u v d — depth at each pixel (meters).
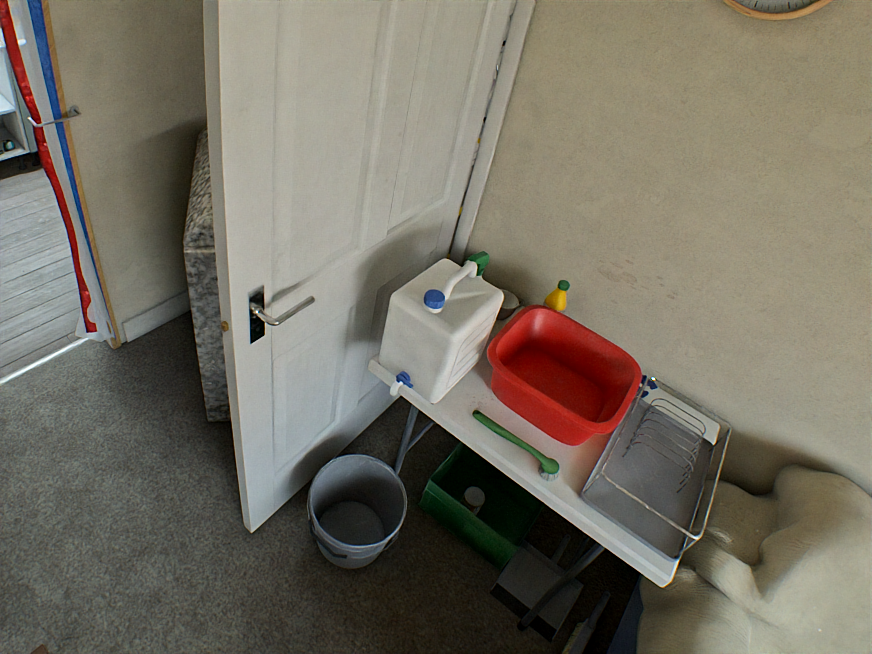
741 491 1.261
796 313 1.103
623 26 1.132
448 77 1.214
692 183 1.166
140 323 2.167
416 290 1.193
